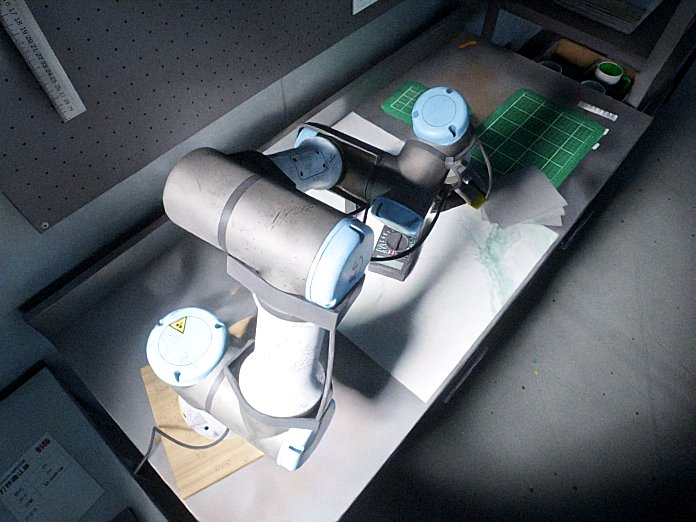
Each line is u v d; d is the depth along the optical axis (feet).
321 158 1.683
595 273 6.107
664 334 5.637
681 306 5.848
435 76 3.713
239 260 1.339
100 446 2.421
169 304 2.586
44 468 2.354
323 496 2.070
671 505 4.614
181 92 2.259
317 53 2.850
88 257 2.541
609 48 3.577
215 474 2.079
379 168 1.758
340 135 1.818
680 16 3.091
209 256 2.762
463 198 2.271
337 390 2.332
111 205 2.463
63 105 1.793
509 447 4.918
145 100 2.133
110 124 2.067
